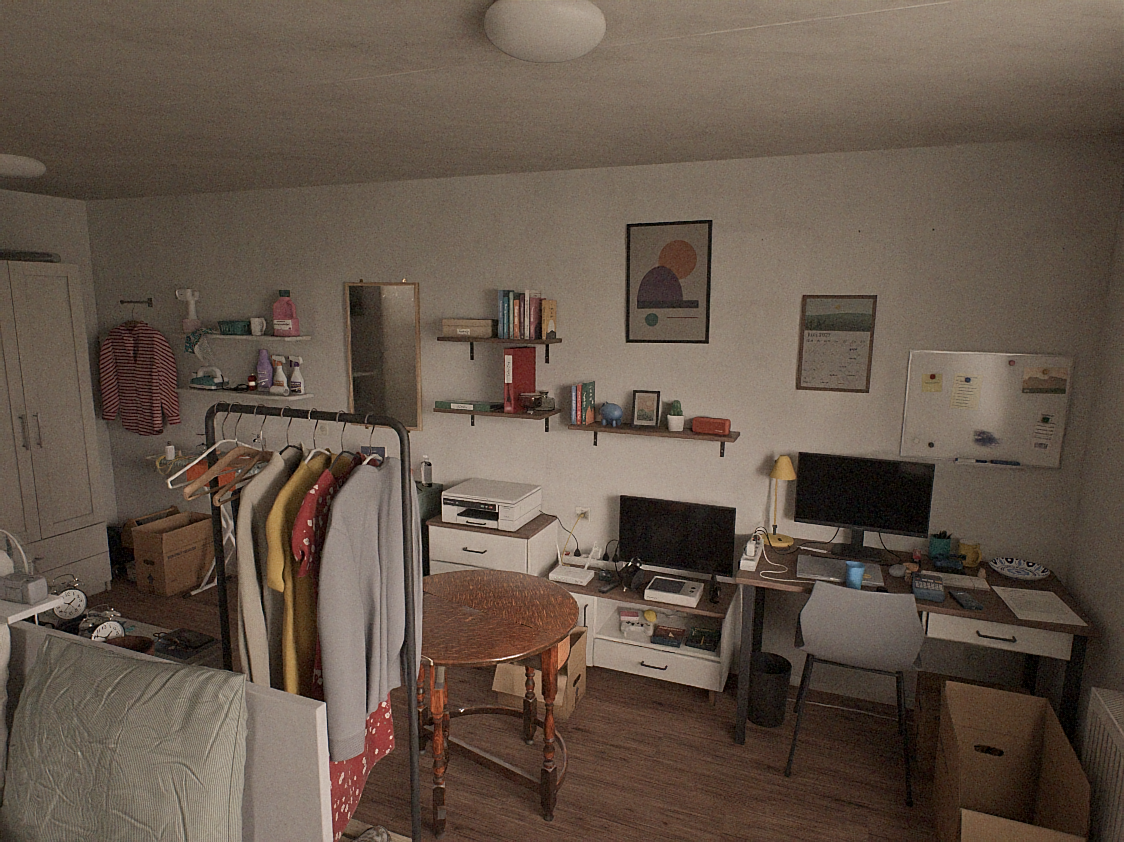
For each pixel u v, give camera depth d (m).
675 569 3.509
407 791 2.609
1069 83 2.020
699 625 3.412
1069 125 2.480
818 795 2.612
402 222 3.783
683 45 1.757
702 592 3.232
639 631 3.337
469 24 1.639
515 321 3.439
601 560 3.548
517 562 3.410
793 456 3.211
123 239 4.577
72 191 4.249
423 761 2.781
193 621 3.973
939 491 3.008
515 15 1.457
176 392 4.479
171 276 4.470
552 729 2.403
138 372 4.478
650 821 2.471
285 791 1.533
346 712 1.661
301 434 4.274
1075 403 2.777
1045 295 2.758
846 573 2.665
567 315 3.514
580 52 1.583
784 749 2.881
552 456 3.666
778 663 3.134
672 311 3.298
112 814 1.400
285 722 1.500
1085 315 2.720
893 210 2.908
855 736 2.973
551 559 3.657
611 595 3.222
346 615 1.619
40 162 3.265
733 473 3.326
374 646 1.800
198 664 2.063
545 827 2.437
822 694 3.293
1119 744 1.934
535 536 3.437
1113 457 2.496
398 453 4.028
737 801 2.575
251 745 1.551
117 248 4.610
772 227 3.093
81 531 4.175
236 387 4.153
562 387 3.585
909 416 2.996
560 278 3.497
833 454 3.145
